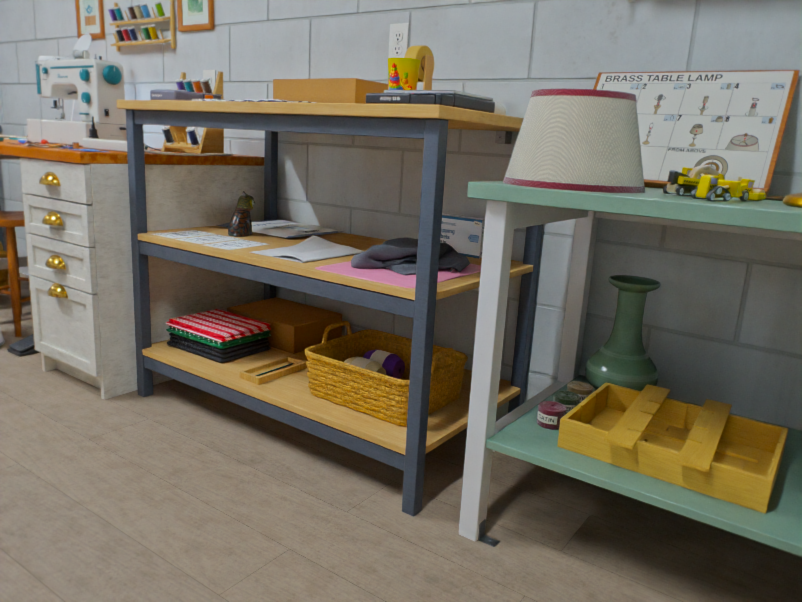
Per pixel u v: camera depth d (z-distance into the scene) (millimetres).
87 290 1913
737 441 1370
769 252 1482
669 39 1531
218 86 2165
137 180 1879
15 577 1194
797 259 1452
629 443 1192
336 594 1200
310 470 1643
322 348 1751
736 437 1370
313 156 2232
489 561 1322
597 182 1132
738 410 1574
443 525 1438
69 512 1405
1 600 1135
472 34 1819
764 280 1496
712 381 1598
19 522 1359
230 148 2473
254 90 2345
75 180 1855
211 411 1958
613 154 1137
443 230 1883
